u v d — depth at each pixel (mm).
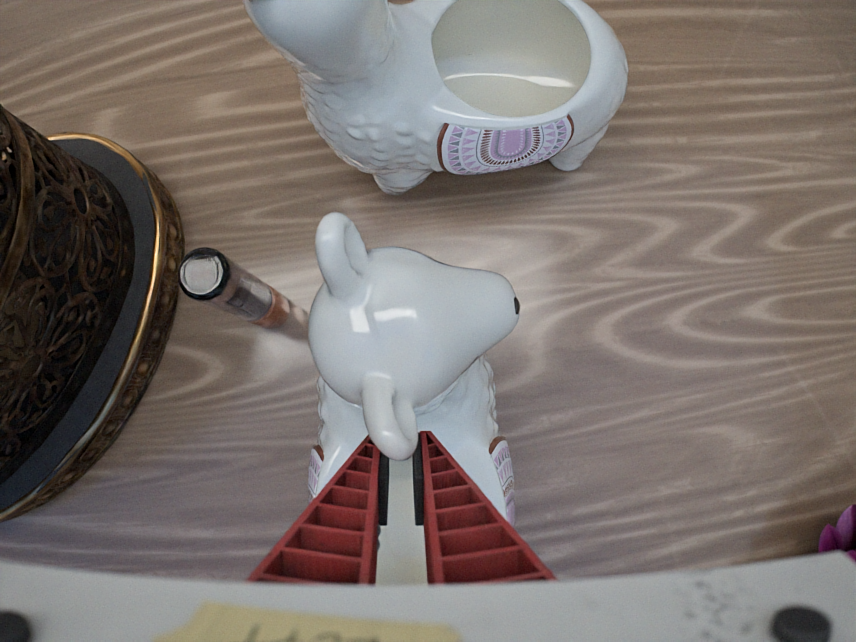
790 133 327
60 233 224
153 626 57
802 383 312
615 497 306
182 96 331
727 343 314
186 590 63
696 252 320
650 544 304
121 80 332
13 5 340
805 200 323
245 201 324
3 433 278
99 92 332
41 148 222
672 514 305
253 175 325
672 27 334
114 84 332
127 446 310
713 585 65
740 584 64
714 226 321
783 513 304
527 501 306
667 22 335
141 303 285
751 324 315
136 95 331
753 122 328
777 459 308
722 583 65
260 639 56
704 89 330
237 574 303
